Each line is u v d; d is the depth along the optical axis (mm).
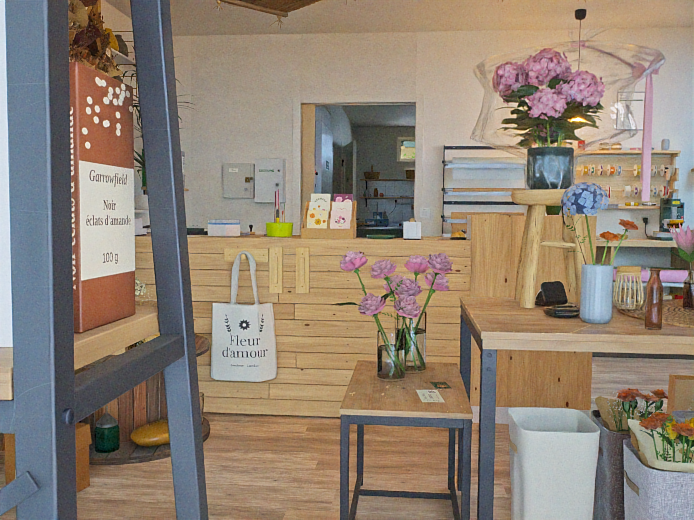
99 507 2448
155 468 2829
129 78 5404
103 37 3896
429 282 2451
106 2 4980
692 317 2059
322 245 3481
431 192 5782
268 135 5888
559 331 1830
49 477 301
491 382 1828
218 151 5940
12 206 295
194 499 509
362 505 2484
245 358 3423
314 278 3496
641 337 1779
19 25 289
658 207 5425
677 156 5451
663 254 5607
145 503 2485
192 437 495
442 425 1959
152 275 3579
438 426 1960
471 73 5689
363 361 2633
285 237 3645
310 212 3560
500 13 5180
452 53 5694
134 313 459
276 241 3503
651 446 1994
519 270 2482
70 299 311
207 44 5891
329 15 5269
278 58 5839
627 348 1784
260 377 3433
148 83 430
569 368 3422
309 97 5826
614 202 5627
